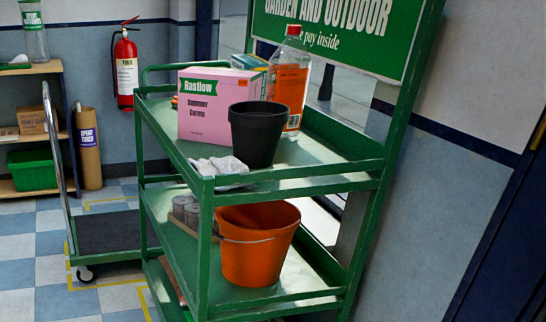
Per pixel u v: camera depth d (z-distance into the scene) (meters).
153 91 1.645
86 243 2.234
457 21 0.839
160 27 2.828
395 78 0.937
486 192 0.832
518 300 0.801
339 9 1.082
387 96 1.046
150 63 2.941
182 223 1.559
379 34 0.964
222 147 1.210
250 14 1.543
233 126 1.041
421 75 0.884
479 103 0.820
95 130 2.971
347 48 1.074
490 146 0.811
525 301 0.789
